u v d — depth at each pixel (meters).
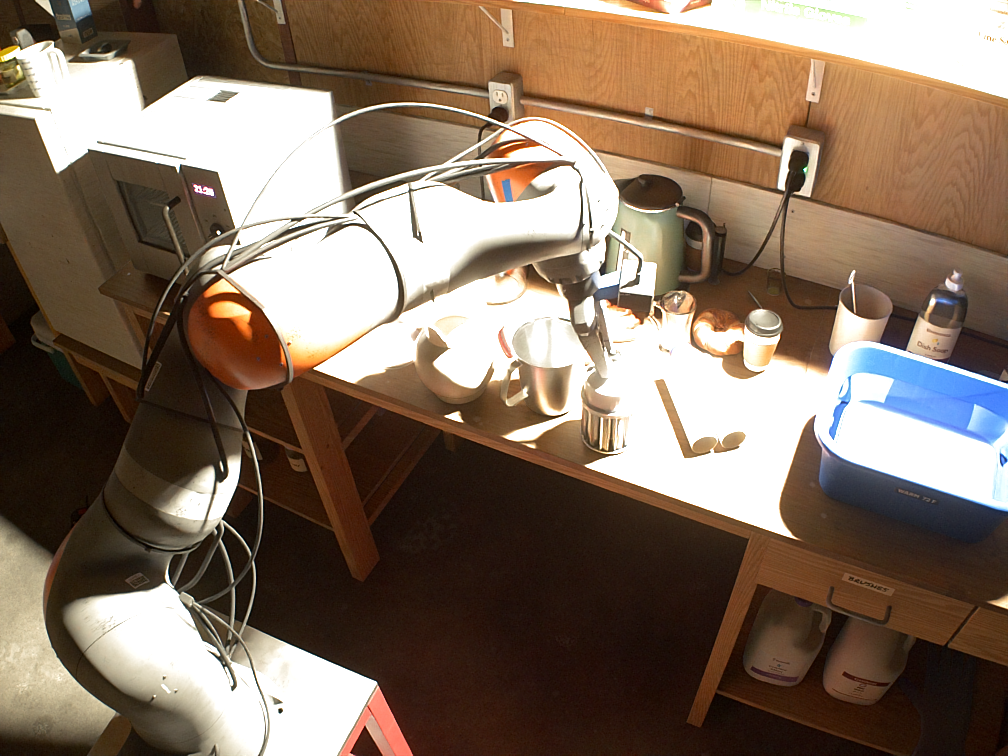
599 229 0.929
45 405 2.730
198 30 2.016
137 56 1.750
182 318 0.776
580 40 1.456
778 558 1.202
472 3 1.275
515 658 1.972
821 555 1.149
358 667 1.973
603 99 1.522
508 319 1.520
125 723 1.144
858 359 1.226
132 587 0.839
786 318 1.479
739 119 1.412
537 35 1.491
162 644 0.821
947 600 1.077
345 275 0.785
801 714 1.607
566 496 2.327
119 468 0.805
